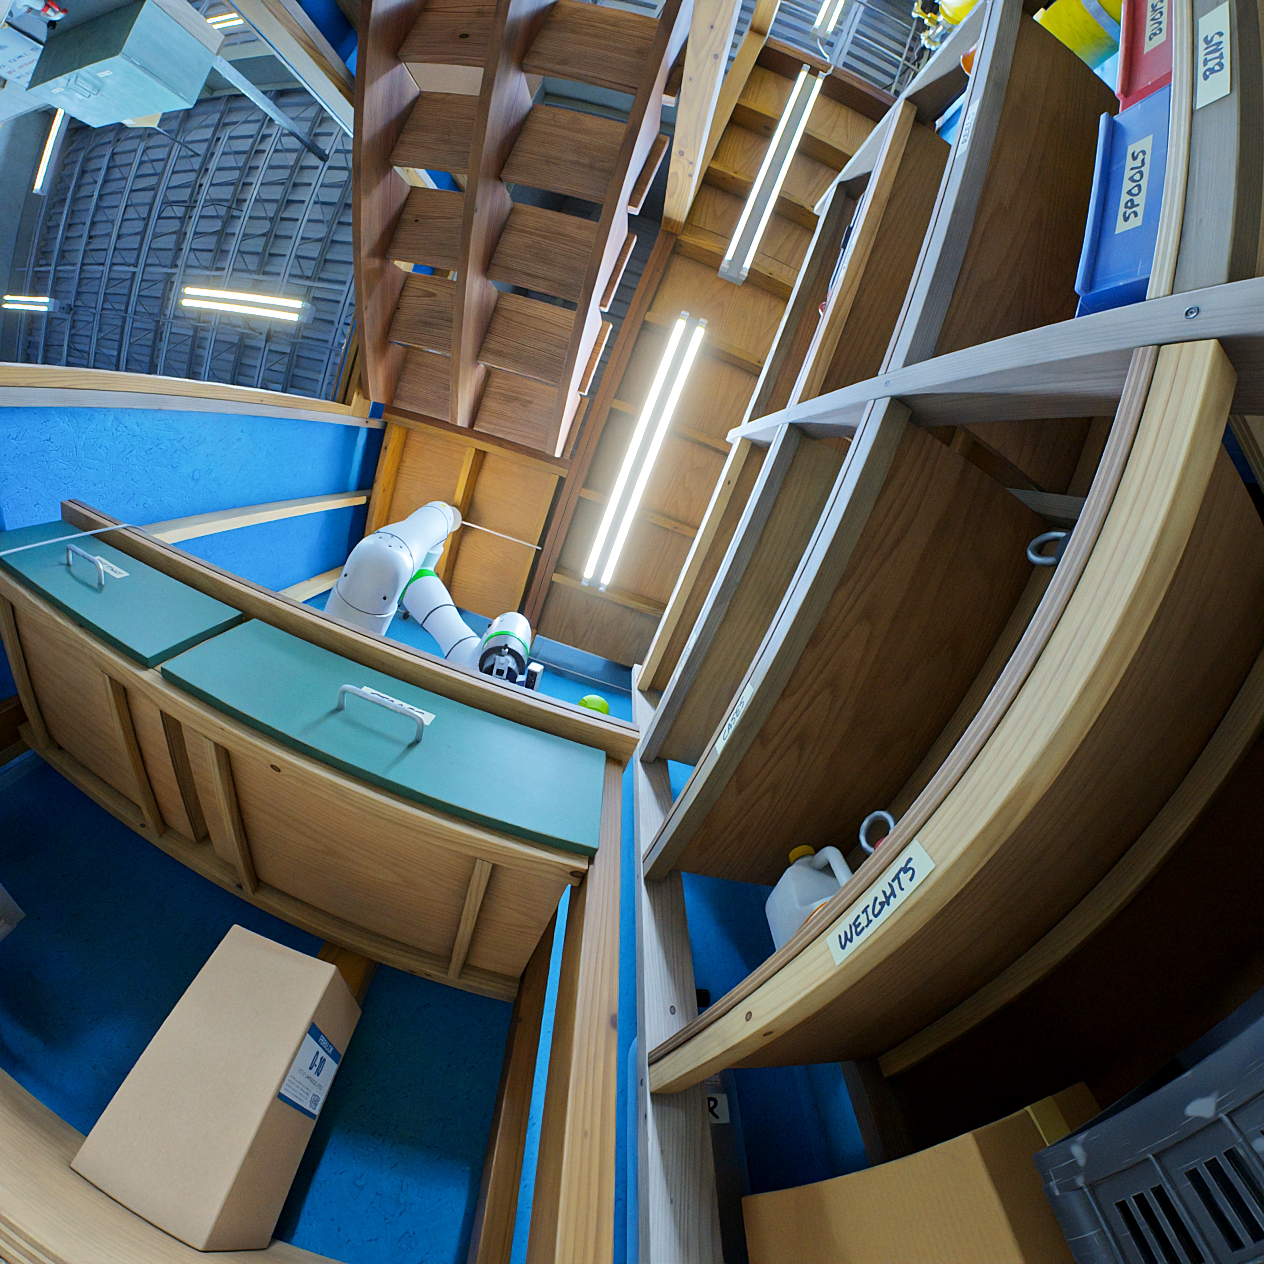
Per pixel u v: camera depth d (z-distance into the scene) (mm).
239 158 1776
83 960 313
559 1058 255
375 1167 309
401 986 598
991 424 478
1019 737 195
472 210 888
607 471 1890
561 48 620
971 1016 361
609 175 897
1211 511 160
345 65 541
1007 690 214
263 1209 131
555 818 445
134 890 466
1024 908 301
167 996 364
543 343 1380
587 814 468
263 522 1278
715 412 1792
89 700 404
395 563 718
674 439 1837
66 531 450
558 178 900
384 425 1720
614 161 880
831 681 617
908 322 428
